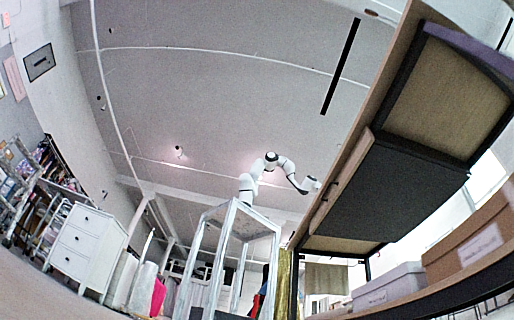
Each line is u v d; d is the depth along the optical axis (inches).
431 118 28.07
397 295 18.24
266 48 134.80
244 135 195.56
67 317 13.06
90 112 171.85
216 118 182.71
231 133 194.62
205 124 188.10
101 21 104.42
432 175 32.27
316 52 134.47
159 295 101.07
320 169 221.47
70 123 143.73
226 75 151.74
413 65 21.32
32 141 96.26
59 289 27.10
